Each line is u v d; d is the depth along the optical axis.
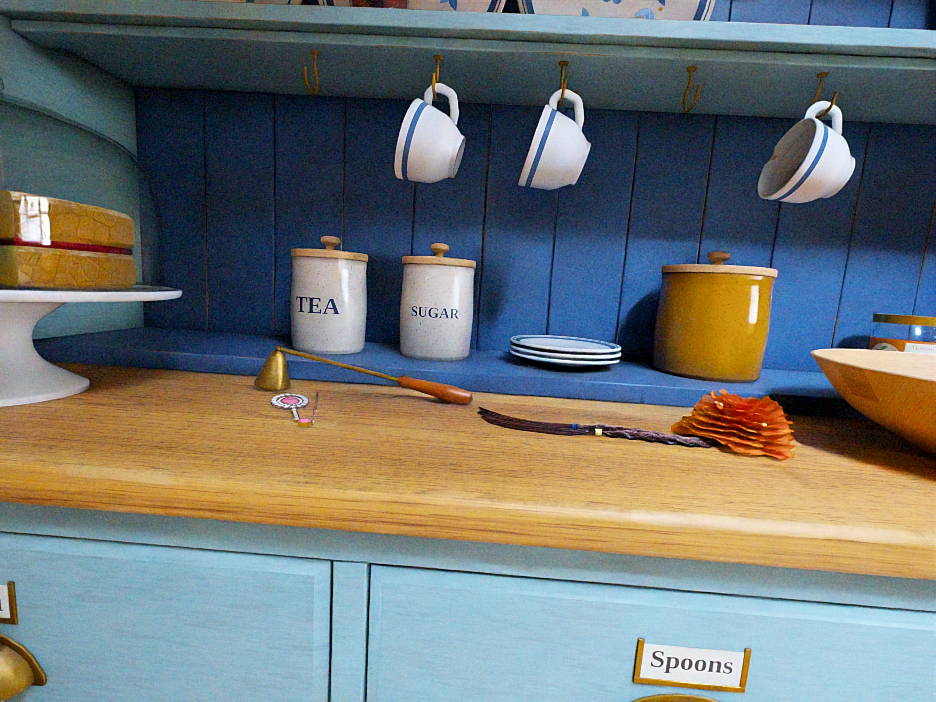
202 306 0.738
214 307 0.737
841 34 0.465
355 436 0.359
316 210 0.708
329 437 0.353
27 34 0.526
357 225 0.708
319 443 0.339
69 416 0.363
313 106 0.687
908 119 0.636
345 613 0.300
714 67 0.503
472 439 0.369
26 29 0.517
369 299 0.724
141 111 0.699
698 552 0.262
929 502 0.301
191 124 0.698
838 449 0.403
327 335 0.587
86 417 0.363
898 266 0.680
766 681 0.293
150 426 0.352
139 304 0.736
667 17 0.626
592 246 0.696
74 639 0.313
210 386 0.484
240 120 0.694
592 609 0.292
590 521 0.262
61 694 0.319
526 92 0.626
